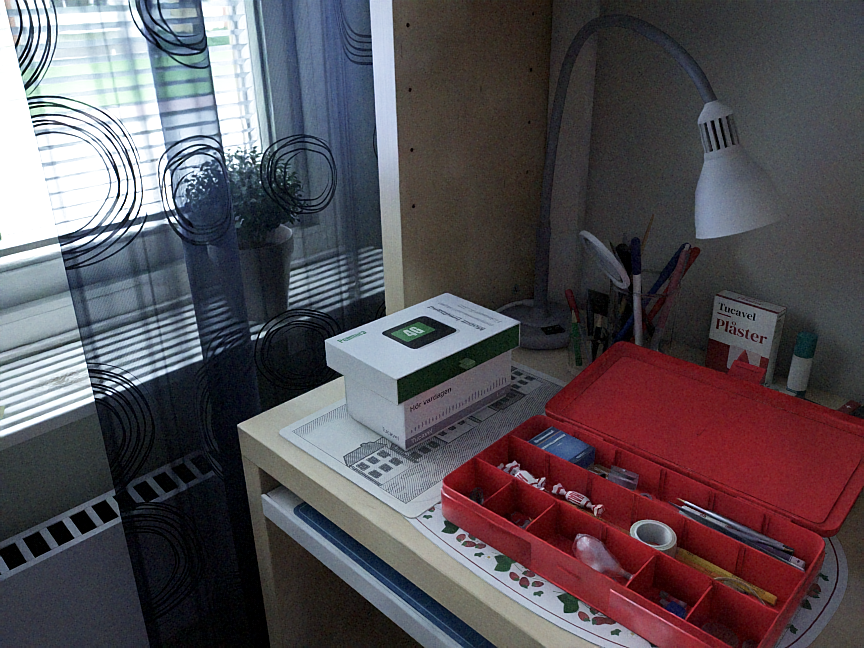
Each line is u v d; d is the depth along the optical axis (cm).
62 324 102.8
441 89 83.3
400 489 69.7
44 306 100.5
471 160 90.1
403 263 87.0
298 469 73.5
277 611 89.3
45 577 100.0
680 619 51.0
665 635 52.2
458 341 76.4
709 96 73.5
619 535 59.0
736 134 73.5
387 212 85.9
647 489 68.2
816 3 73.2
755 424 70.9
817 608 56.3
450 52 82.6
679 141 87.5
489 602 57.5
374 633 104.3
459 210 91.2
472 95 87.0
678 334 95.8
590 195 98.7
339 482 71.3
